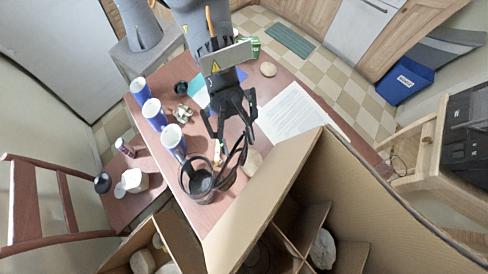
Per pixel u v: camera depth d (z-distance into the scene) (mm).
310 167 325
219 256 205
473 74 1010
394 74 1411
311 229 319
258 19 2299
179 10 219
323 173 299
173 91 674
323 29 1861
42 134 757
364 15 1390
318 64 1856
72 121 1188
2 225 413
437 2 1028
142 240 691
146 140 574
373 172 208
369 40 1468
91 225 795
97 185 631
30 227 365
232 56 208
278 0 2153
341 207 301
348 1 1446
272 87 677
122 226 712
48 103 949
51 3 767
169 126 491
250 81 693
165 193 1220
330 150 254
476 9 1187
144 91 572
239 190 494
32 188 429
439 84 1197
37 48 822
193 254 634
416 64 1356
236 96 287
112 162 856
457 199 468
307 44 2027
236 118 609
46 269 446
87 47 1064
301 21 2054
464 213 475
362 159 212
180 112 586
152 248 790
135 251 710
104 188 627
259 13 2388
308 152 227
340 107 1564
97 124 1514
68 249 565
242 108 295
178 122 605
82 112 1319
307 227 342
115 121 1523
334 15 1655
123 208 749
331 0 1591
